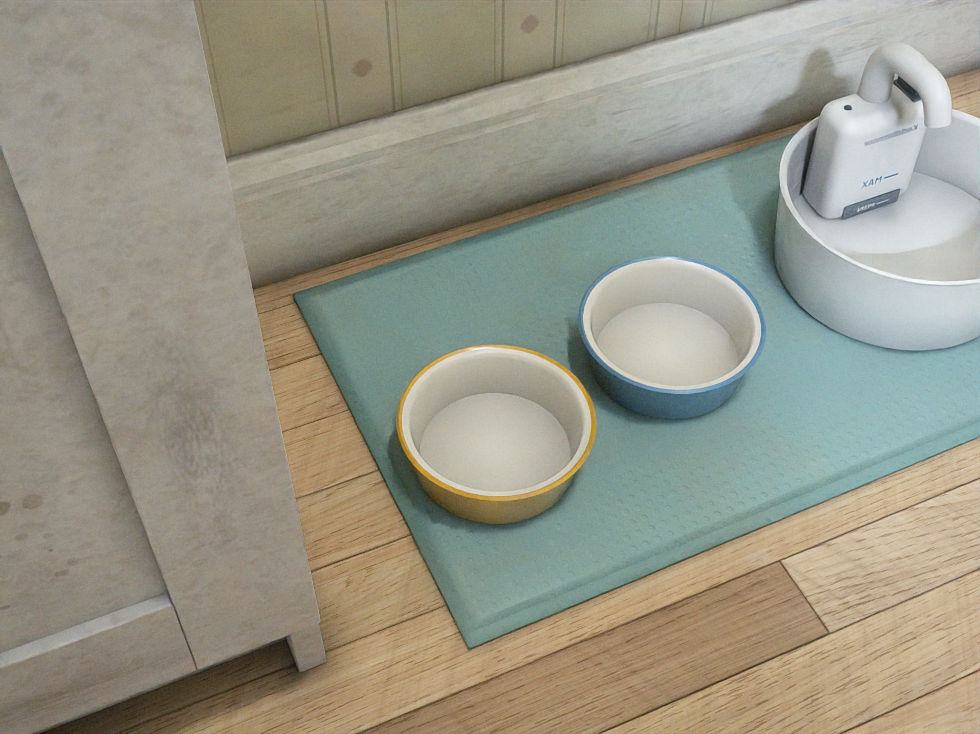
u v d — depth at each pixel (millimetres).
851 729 747
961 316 899
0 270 450
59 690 639
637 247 1004
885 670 770
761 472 861
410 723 748
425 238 1015
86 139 417
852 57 1077
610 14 949
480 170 989
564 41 949
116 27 393
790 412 896
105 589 608
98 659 634
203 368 517
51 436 520
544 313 959
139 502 560
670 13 974
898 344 924
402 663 773
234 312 502
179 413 530
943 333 913
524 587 802
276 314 961
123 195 439
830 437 880
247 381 533
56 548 571
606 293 923
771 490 851
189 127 431
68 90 402
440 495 820
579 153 1021
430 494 835
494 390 893
